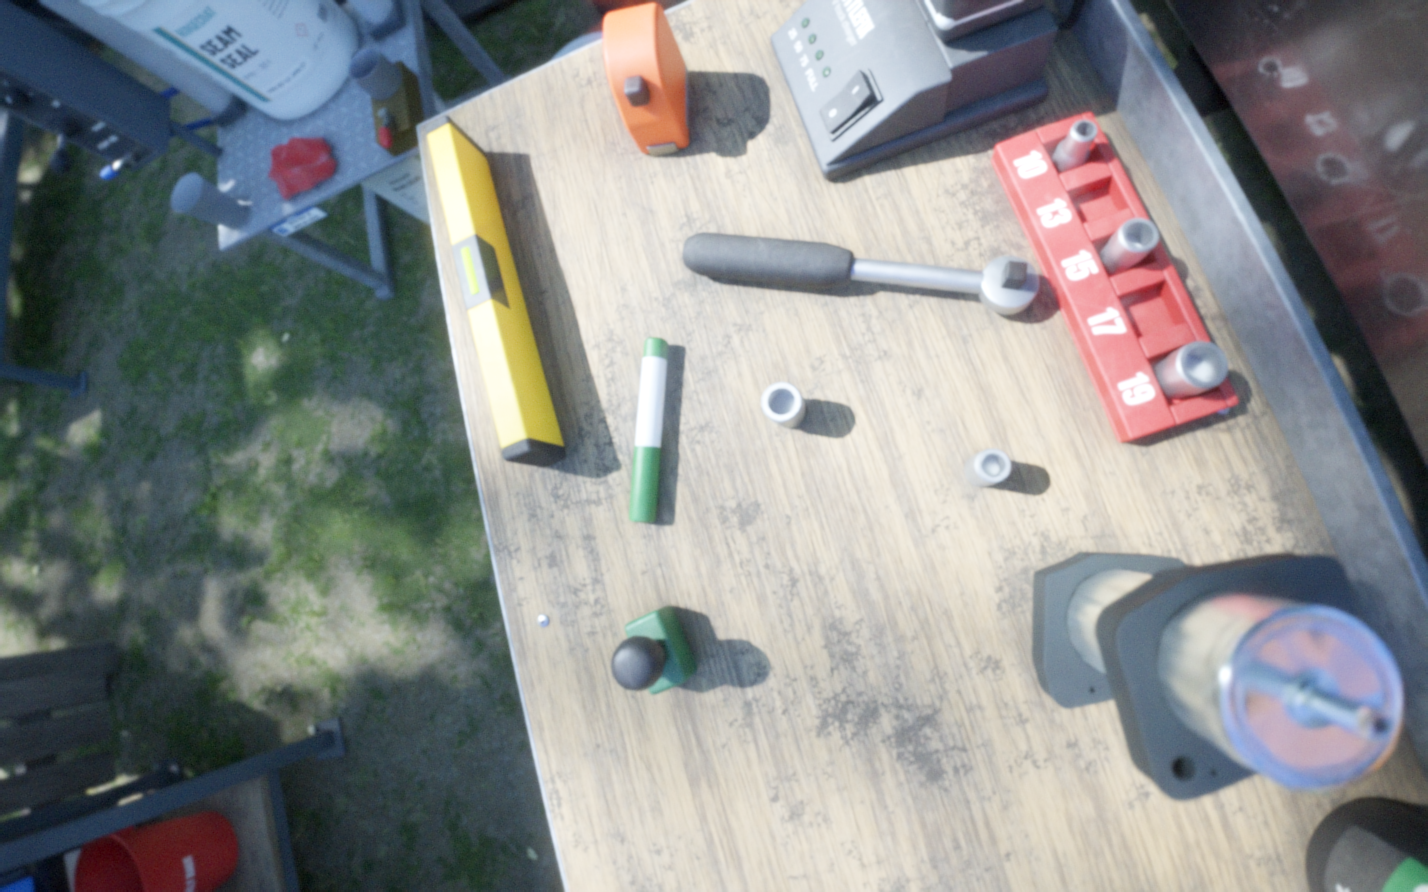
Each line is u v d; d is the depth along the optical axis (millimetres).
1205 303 360
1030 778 335
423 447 1358
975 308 389
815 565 381
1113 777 326
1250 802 310
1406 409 261
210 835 1044
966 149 409
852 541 379
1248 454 341
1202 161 330
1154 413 338
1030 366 375
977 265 393
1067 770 332
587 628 403
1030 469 365
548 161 477
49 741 1248
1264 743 154
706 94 458
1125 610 207
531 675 405
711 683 380
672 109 413
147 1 769
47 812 1097
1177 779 189
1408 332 249
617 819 377
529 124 487
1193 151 334
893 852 342
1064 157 372
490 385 393
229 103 1082
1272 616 159
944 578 364
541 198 471
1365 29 220
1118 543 348
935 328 392
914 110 377
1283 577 193
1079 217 381
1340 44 233
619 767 382
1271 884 300
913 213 408
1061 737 336
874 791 350
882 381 392
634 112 414
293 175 993
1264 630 159
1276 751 153
